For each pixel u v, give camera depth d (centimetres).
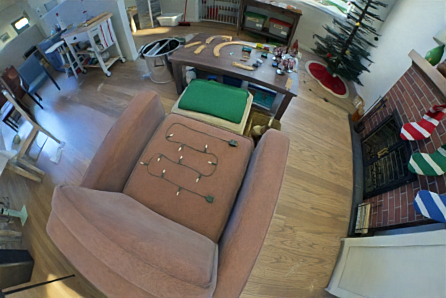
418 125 49.3
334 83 181.8
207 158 78.6
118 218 31.9
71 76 184.1
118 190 68.5
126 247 25.3
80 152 120.4
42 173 99.5
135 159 76.9
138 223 35.5
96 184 53.4
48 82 185.9
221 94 104.0
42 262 58.9
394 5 63.6
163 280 21.6
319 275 80.4
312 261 87.5
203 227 63.7
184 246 35.3
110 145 60.9
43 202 89.1
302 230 100.7
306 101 161.9
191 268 26.5
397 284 23.1
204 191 71.2
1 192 74.7
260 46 122.1
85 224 24.5
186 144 81.6
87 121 137.6
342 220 102.0
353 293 45.0
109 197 45.5
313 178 120.6
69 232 25.9
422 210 33.6
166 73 151.3
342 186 117.1
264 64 113.9
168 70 149.1
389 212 65.8
